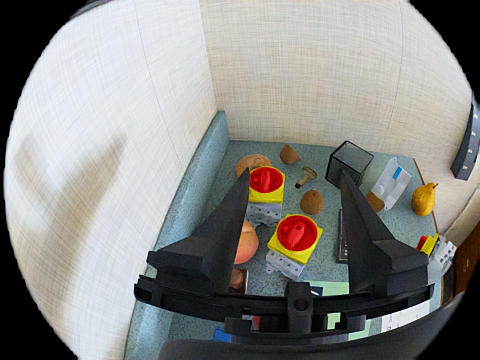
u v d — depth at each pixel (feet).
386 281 0.238
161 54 0.881
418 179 1.523
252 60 1.425
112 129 0.678
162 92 0.977
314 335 0.198
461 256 2.583
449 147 1.435
